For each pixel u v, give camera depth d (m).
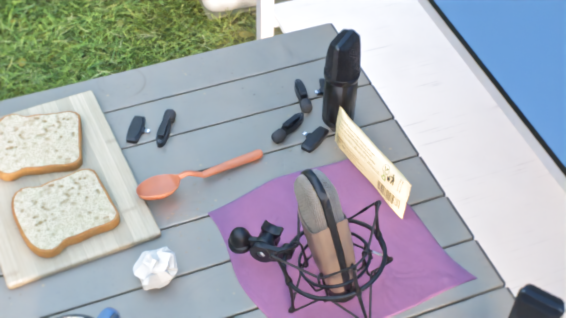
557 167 1.078
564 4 0.954
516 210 1.750
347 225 0.947
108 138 1.192
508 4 1.058
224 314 1.026
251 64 1.314
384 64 2.029
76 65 2.344
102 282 1.051
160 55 2.374
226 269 1.068
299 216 0.966
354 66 1.126
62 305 1.029
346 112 1.180
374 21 2.131
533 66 1.042
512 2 1.049
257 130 1.224
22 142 1.166
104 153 1.174
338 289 1.005
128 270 1.064
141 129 1.211
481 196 1.772
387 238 1.103
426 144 1.864
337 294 1.019
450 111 1.932
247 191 1.150
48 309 1.025
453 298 1.047
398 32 2.106
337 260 0.967
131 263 1.071
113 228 1.091
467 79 2.001
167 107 1.250
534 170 1.822
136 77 1.289
